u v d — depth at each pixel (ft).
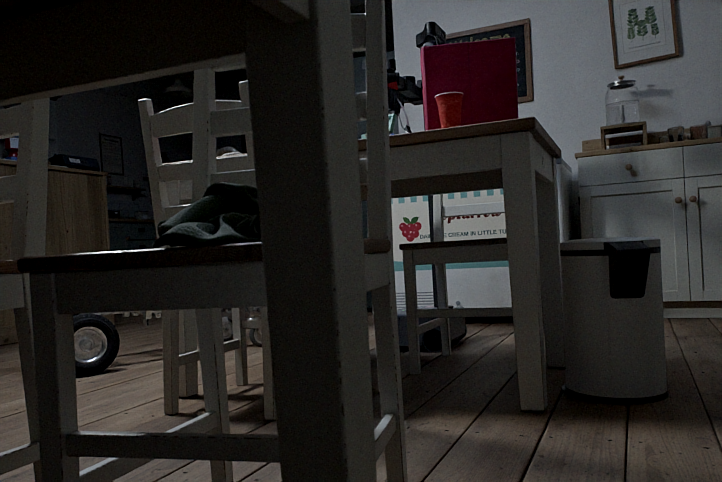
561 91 13.113
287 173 1.848
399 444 3.650
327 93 1.821
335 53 1.883
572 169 13.074
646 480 3.910
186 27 2.140
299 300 1.854
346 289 1.874
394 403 3.634
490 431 5.054
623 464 4.204
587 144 12.892
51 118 20.743
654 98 12.478
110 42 2.266
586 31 12.905
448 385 6.792
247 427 5.573
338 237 1.841
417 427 5.271
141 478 4.441
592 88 12.890
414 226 12.136
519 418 5.383
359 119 3.745
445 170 5.772
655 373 5.732
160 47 2.184
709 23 12.104
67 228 14.586
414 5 14.233
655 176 11.162
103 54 2.281
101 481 3.031
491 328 11.153
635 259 5.470
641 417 5.249
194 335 7.016
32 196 3.516
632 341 5.672
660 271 5.835
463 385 6.746
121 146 24.505
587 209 11.591
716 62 12.077
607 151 11.442
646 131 11.738
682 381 6.452
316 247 1.824
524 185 5.497
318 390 1.844
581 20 12.935
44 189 3.581
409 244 7.372
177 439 2.649
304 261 1.841
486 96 6.307
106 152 23.826
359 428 1.911
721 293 10.846
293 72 1.824
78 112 22.777
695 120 12.229
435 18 14.061
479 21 13.701
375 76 3.701
